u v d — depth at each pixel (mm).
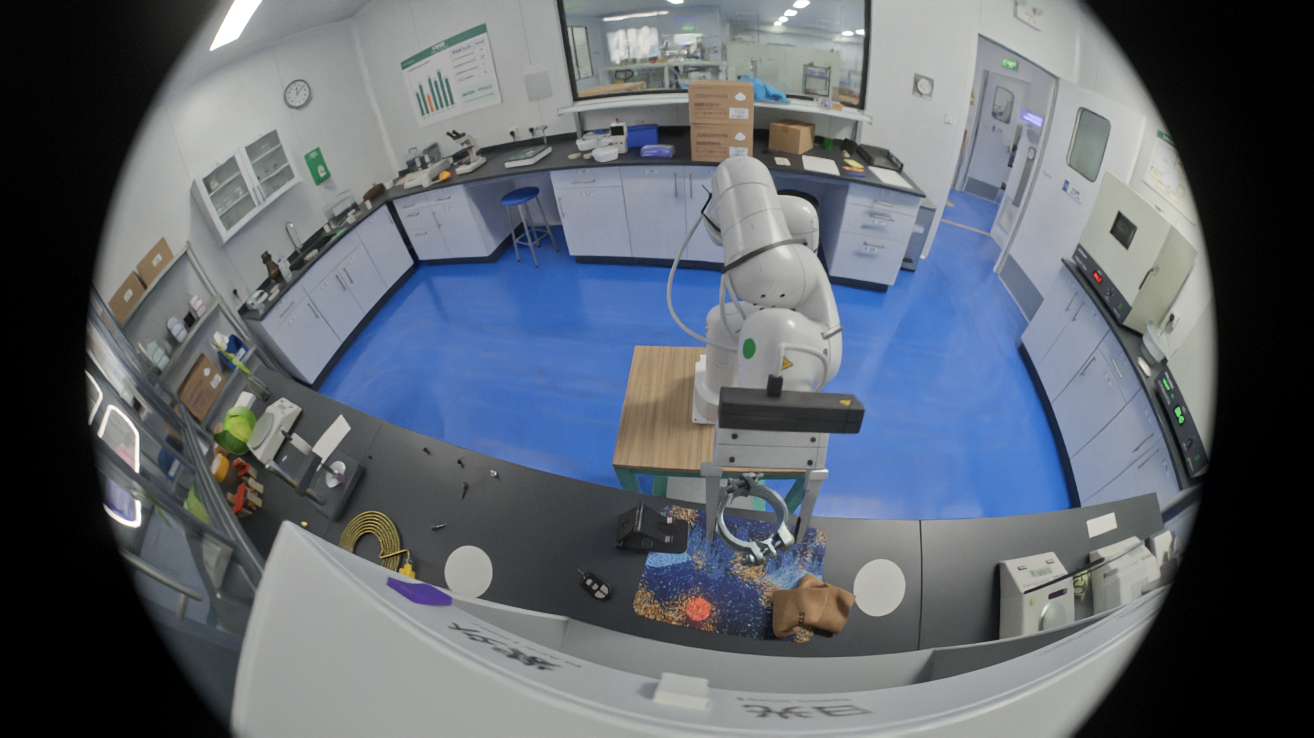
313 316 2003
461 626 130
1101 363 899
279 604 79
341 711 54
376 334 2516
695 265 2581
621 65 6489
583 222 2433
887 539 546
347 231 2147
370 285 2551
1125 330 750
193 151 723
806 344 332
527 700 74
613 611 527
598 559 594
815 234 482
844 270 2215
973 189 3721
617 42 8330
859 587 497
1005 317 2030
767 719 84
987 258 2600
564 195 2290
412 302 2749
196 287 1136
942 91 1528
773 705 107
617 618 518
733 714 91
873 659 381
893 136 1966
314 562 99
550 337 2248
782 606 481
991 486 1255
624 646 461
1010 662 90
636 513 542
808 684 379
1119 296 741
